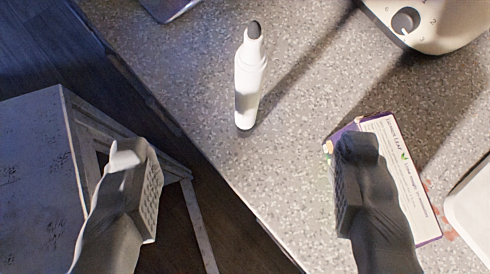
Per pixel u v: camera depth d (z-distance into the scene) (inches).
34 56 48.06
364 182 3.85
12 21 49.63
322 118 9.58
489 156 9.35
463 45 9.64
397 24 9.05
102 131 13.70
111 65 48.32
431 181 9.19
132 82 16.18
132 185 4.00
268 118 9.48
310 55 10.19
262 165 9.05
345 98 9.81
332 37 10.43
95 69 47.98
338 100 9.78
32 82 46.80
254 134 9.31
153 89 9.54
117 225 3.48
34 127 10.44
